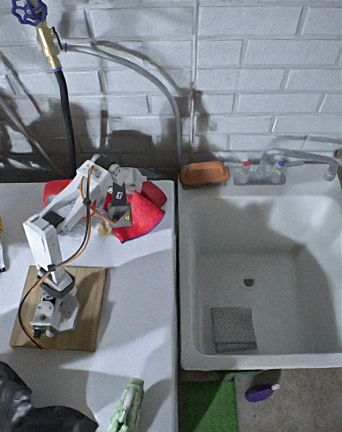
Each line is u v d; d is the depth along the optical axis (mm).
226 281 1267
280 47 795
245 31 763
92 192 596
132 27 756
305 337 1158
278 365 807
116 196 662
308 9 721
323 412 1486
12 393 595
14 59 819
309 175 1090
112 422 545
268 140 1058
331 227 1063
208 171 1056
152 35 772
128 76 864
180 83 882
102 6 720
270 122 1001
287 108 950
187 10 724
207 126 1009
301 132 1035
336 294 1017
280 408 1500
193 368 810
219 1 712
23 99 923
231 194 1059
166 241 834
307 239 1210
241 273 1282
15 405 580
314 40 780
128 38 782
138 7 722
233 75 861
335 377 1557
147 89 898
